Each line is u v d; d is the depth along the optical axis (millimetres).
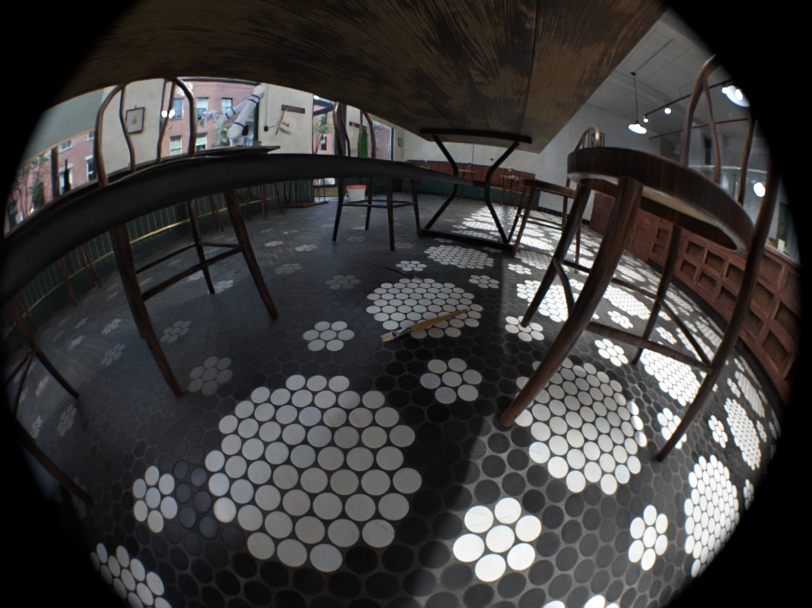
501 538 184
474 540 188
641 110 1935
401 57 359
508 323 636
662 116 1517
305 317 632
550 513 198
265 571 123
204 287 788
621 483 193
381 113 878
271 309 603
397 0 145
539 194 5185
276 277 871
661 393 328
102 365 307
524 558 148
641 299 850
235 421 325
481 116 785
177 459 220
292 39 226
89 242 764
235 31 134
